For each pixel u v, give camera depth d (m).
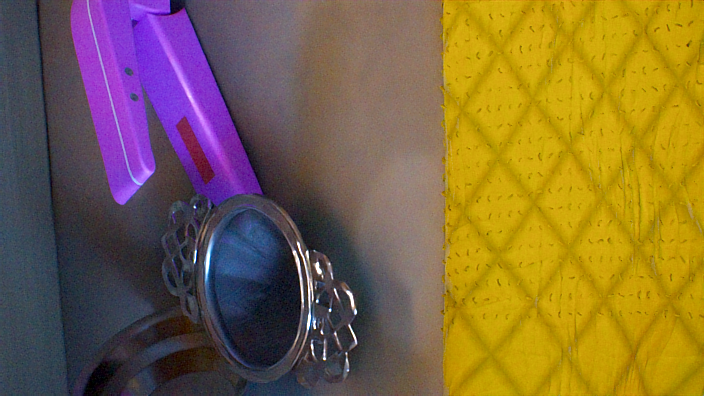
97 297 0.853
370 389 0.713
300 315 0.695
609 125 0.598
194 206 0.744
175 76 0.759
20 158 0.861
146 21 0.766
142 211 0.819
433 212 0.677
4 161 0.855
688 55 0.571
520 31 0.622
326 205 0.723
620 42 0.591
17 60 0.860
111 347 0.777
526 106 0.623
